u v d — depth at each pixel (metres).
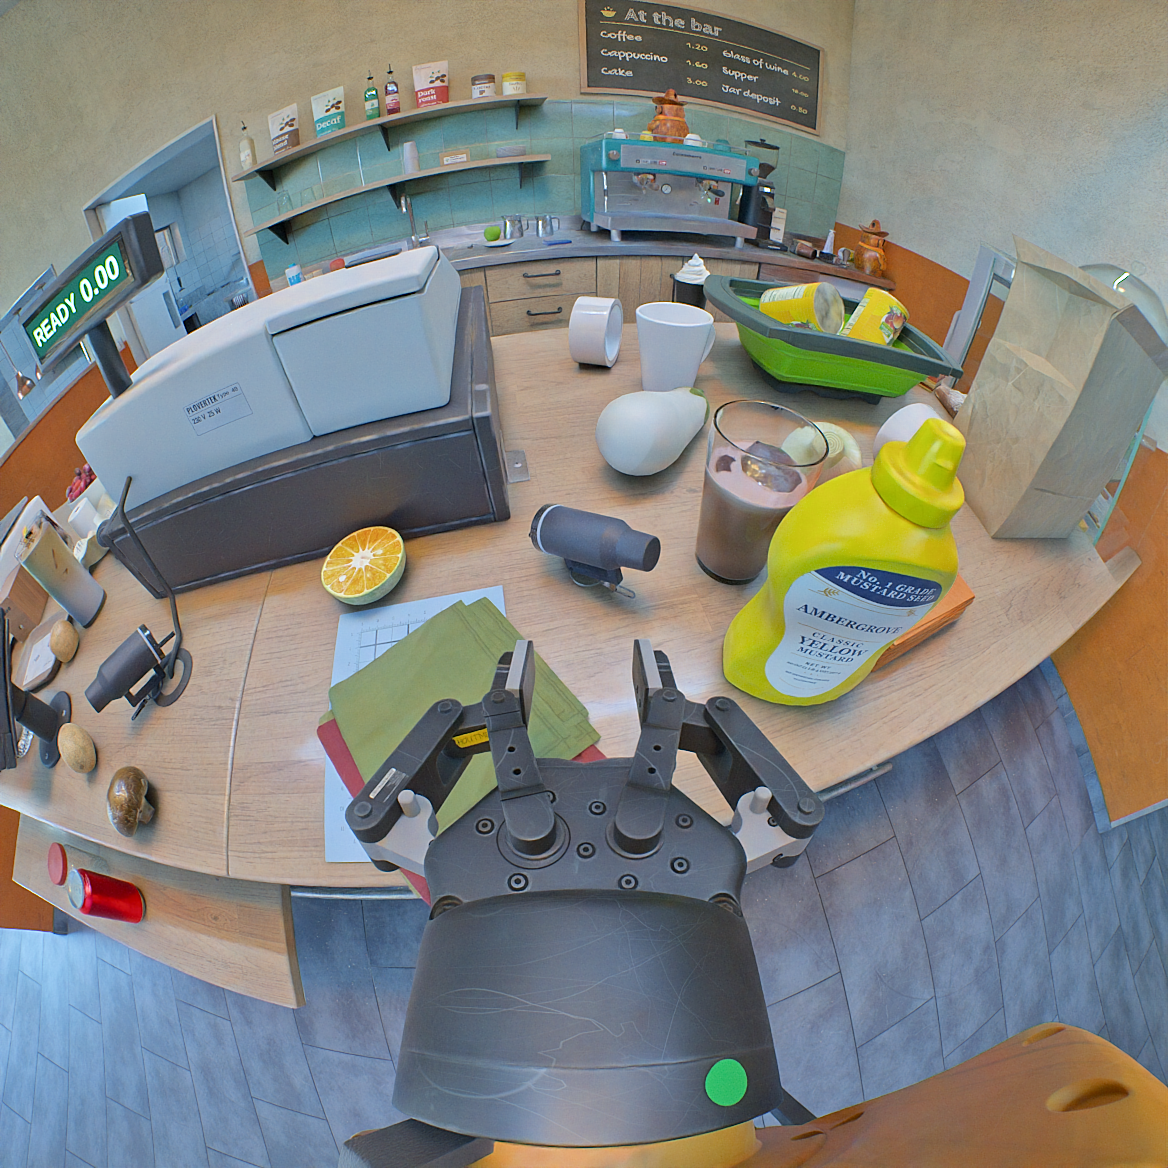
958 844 0.837
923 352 0.429
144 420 0.197
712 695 0.259
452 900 0.081
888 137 0.932
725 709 0.137
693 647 0.280
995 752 0.987
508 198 1.480
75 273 0.085
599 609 0.300
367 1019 0.639
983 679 0.248
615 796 0.109
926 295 1.335
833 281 1.536
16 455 0.630
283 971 0.270
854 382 0.448
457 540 0.344
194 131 0.548
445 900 0.081
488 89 0.915
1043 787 0.854
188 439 0.228
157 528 0.253
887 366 0.406
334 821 0.207
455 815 0.204
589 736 0.241
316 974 0.697
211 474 0.257
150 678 0.253
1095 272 0.399
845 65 0.736
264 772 0.224
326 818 0.208
